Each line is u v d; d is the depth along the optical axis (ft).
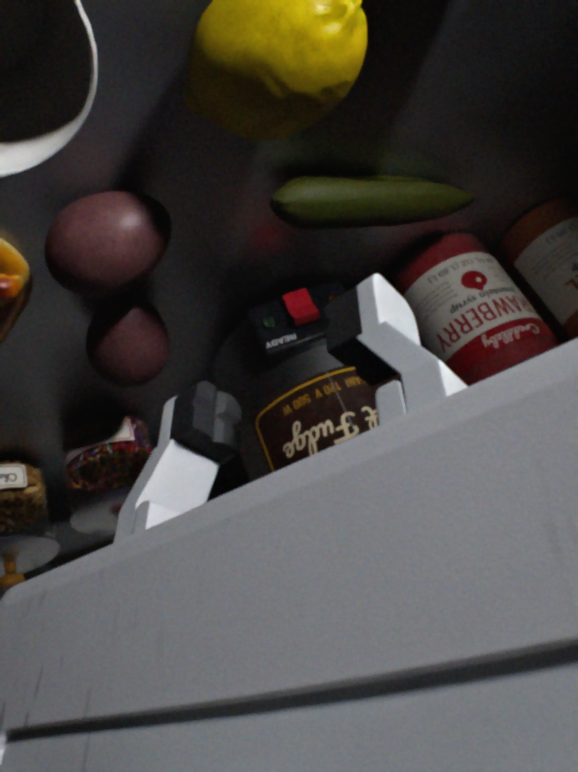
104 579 0.413
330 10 0.760
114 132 1.042
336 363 1.388
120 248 1.042
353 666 0.249
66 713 0.372
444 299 1.500
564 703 0.195
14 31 0.841
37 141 0.818
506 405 0.257
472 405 0.270
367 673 0.243
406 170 1.363
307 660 0.267
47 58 0.838
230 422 0.537
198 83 0.866
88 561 0.444
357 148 1.261
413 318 0.445
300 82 0.805
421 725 0.225
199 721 0.303
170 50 0.957
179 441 0.506
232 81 0.821
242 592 0.315
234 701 0.288
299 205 1.191
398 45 1.090
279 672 0.274
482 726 0.209
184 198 1.212
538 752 0.194
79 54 0.756
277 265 1.473
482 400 0.268
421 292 1.552
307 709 0.263
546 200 1.639
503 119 1.334
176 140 1.098
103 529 1.698
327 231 1.437
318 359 1.396
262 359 1.452
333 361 1.391
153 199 1.094
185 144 1.111
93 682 0.368
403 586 0.251
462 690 0.221
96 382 1.609
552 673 0.202
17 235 1.144
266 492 0.340
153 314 1.306
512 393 0.258
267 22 0.766
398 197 1.281
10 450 1.731
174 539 0.378
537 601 0.210
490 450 0.252
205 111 0.912
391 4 1.018
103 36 0.901
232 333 1.547
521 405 0.252
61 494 2.056
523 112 1.336
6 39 0.846
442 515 0.253
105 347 1.278
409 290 1.586
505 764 0.198
